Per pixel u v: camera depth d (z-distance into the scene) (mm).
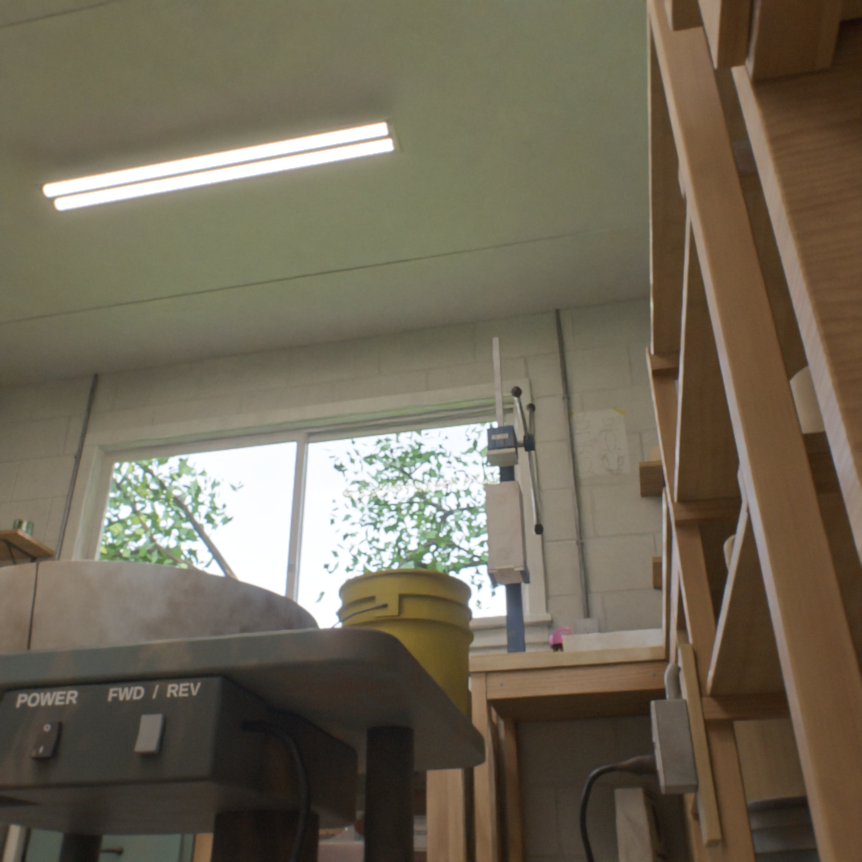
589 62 2636
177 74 2660
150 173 2880
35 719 807
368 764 978
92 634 920
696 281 930
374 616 1170
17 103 2746
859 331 479
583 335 3579
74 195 3014
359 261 3397
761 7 536
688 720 1268
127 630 927
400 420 3627
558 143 2903
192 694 786
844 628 529
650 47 1008
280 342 3849
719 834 1170
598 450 3316
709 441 1229
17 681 826
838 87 566
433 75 2671
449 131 2856
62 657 827
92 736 787
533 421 3437
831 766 496
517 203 3137
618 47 2593
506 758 2765
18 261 3380
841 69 573
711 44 593
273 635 792
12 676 829
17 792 792
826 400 485
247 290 3532
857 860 472
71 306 3620
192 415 3815
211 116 2796
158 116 2794
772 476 585
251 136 2867
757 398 614
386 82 2691
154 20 2504
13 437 3975
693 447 1243
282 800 886
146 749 761
